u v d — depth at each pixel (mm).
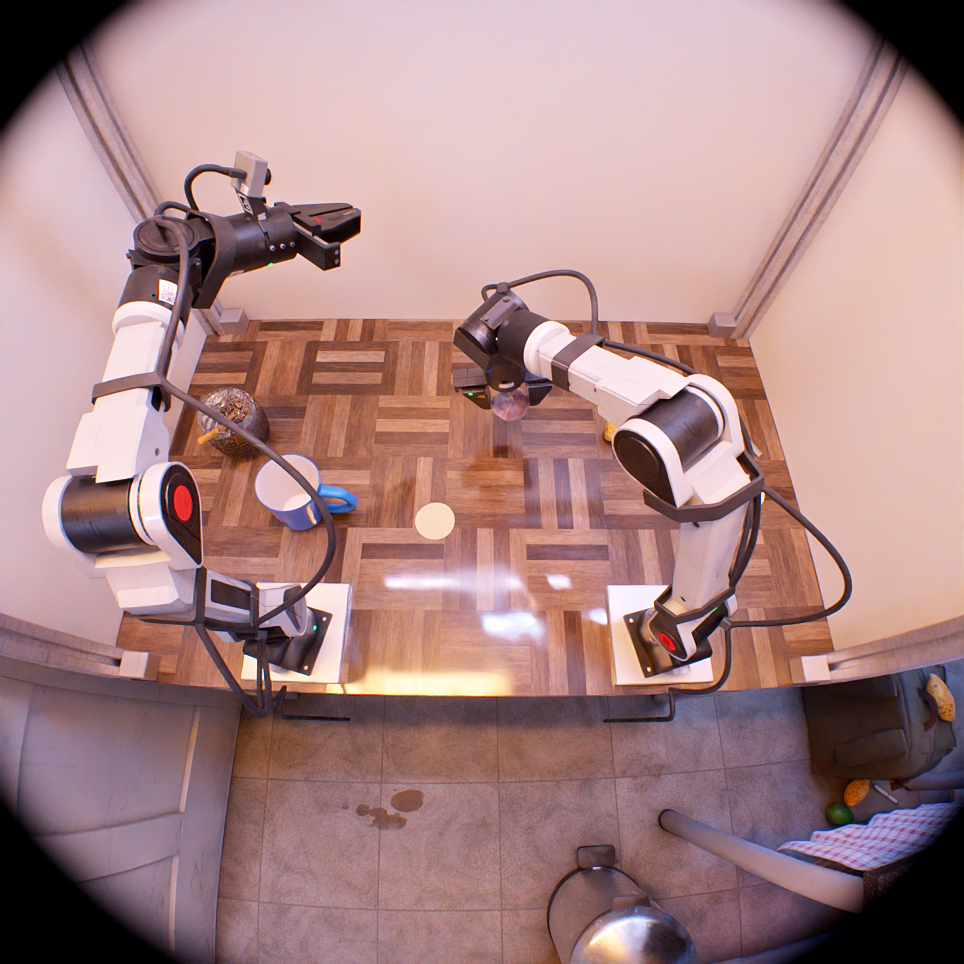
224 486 826
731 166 701
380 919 1120
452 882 1165
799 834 1201
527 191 751
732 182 724
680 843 1204
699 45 555
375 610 738
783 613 739
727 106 622
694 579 501
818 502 768
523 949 1093
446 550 781
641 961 797
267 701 483
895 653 555
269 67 580
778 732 1326
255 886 1142
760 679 696
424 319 997
